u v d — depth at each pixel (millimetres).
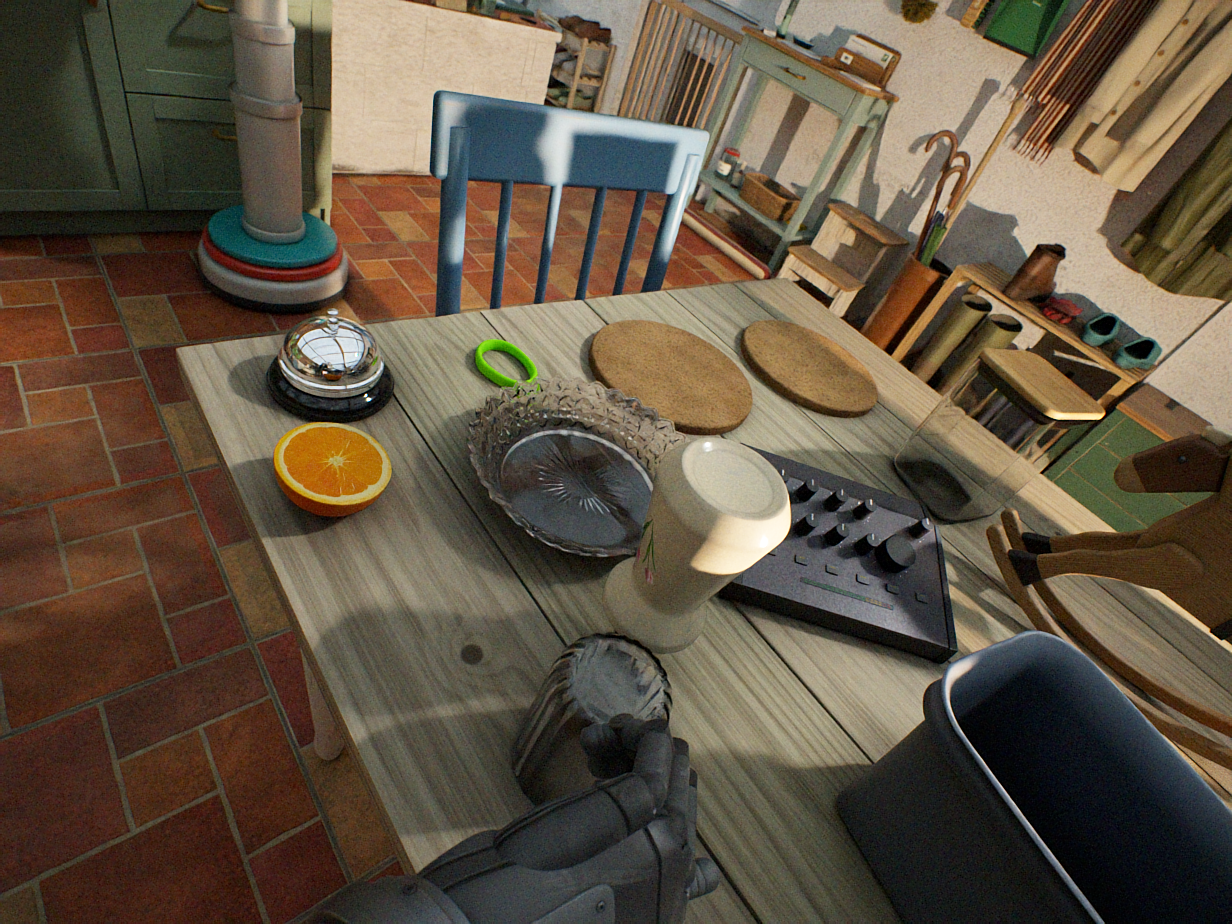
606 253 2666
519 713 376
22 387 1325
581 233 2734
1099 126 2029
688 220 3151
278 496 431
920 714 467
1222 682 609
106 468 1251
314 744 981
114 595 1084
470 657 392
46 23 1369
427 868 179
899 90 2581
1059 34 2148
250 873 878
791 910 344
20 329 1431
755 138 3141
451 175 663
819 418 727
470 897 169
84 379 1388
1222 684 607
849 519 536
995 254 2477
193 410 1420
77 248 1686
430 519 457
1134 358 2045
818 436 698
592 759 267
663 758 218
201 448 1354
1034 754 366
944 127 2493
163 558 1158
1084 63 2079
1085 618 614
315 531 421
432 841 316
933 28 2429
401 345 588
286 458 404
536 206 2795
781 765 404
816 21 2760
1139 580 497
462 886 171
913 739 334
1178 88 1832
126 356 1471
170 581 1132
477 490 491
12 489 1161
